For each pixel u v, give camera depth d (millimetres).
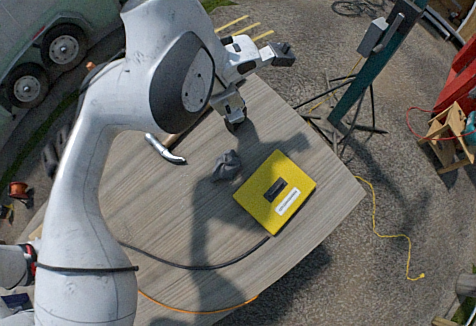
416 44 1697
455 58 1405
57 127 1673
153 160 484
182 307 384
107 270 126
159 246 426
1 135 1645
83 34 1653
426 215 1161
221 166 434
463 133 854
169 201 453
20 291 389
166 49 155
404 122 1396
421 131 1360
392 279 1068
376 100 1472
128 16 137
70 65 1828
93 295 107
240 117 367
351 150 1367
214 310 379
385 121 1411
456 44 1774
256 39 1716
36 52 1420
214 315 375
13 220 1419
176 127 189
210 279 400
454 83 1064
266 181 426
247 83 526
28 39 1198
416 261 1072
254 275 396
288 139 473
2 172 1636
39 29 1234
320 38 1709
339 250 1185
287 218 402
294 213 426
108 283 123
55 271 99
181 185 462
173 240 428
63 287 96
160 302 389
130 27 142
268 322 1090
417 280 1023
